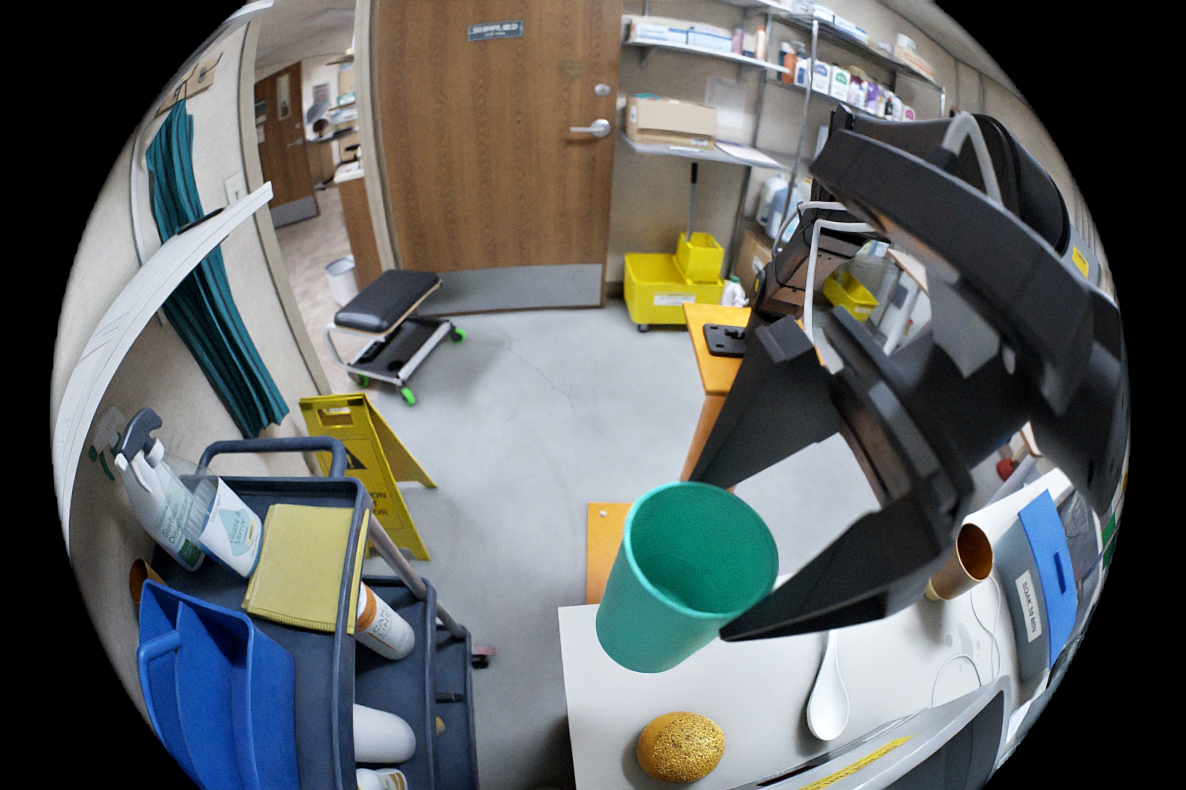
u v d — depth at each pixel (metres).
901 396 0.120
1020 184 0.070
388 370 1.781
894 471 0.120
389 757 0.458
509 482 1.548
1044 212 0.069
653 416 1.797
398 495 1.138
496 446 1.658
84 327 0.193
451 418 1.748
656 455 1.657
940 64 1.038
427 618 0.712
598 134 1.605
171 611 0.304
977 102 1.017
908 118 1.281
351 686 0.358
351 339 2.114
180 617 0.252
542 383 1.908
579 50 1.296
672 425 1.766
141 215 0.296
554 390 1.880
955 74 1.036
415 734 0.569
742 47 1.312
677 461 1.641
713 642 0.360
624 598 0.185
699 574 0.243
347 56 1.202
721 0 1.126
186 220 0.425
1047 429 0.077
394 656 0.651
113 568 0.243
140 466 0.301
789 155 1.805
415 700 0.618
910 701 0.280
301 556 0.444
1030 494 0.455
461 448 1.644
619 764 0.278
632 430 1.740
